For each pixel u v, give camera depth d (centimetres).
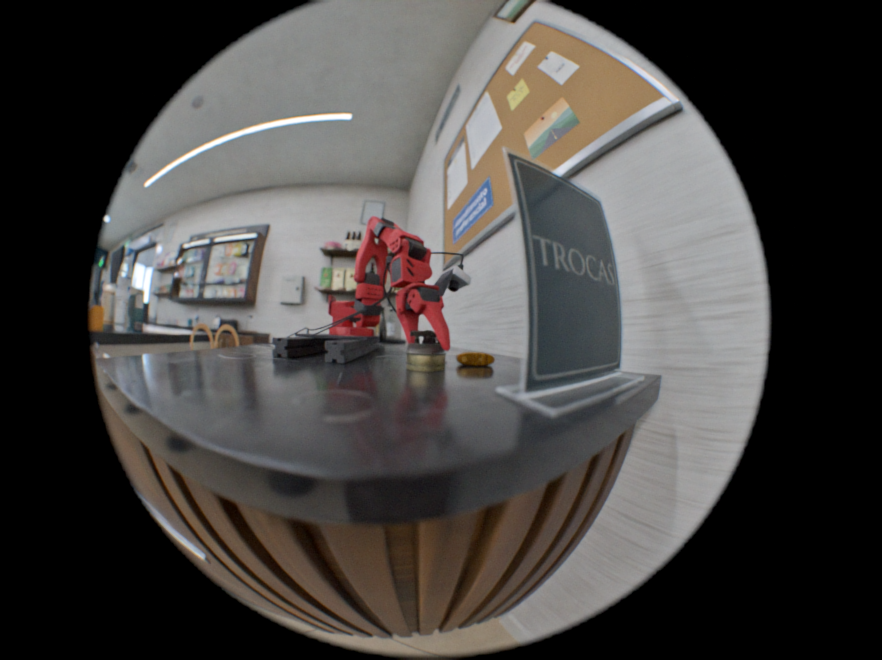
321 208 200.1
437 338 25.6
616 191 17.5
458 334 73.3
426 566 7.4
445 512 5.9
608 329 15.5
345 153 158.5
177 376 7.7
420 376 22.0
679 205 8.6
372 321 41.0
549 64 14.8
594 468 12.0
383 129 133.1
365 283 40.8
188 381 7.9
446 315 86.3
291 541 5.4
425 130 136.8
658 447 10.5
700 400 6.7
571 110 17.9
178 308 136.9
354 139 141.1
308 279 194.6
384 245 42.6
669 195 9.5
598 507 12.8
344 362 27.2
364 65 61.1
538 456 7.1
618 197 17.5
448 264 80.9
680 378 10.3
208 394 7.6
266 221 181.1
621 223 18.1
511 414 10.8
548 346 13.4
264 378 14.4
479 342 58.4
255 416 7.4
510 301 45.1
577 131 19.1
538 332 13.3
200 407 5.8
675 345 11.6
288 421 8.0
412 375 22.4
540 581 11.1
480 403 13.1
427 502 5.7
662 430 10.8
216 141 70.1
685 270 10.0
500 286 49.1
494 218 48.8
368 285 40.2
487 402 13.3
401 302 29.5
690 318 9.7
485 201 52.8
